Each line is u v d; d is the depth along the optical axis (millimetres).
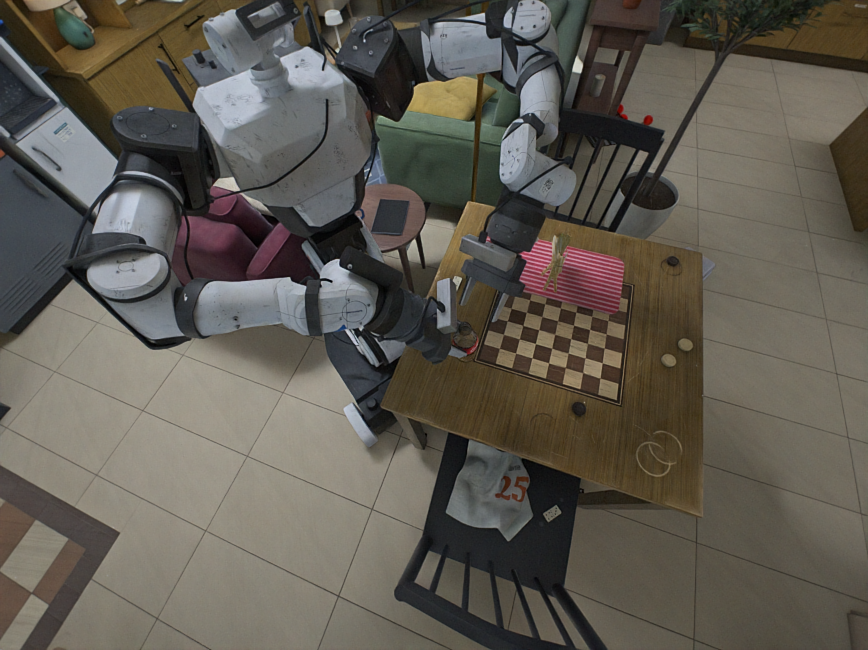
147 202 477
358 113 631
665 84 2780
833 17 2546
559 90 591
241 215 1245
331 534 1382
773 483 1394
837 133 2414
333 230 851
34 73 1618
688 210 2118
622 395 859
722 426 1511
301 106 572
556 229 1126
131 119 513
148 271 405
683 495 749
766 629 1178
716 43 1259
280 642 1225
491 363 915
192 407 1660
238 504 1448
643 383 871
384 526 1389
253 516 1424
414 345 606
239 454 1546
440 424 846
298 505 1437
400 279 545
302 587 1302
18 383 1760
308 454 1534
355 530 1385
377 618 1248
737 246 1974
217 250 1193
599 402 854
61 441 1606
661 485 760
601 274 1029
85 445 1593
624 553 1308
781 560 1270
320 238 841
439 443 1532
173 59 2168
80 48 1876
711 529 1330
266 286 472
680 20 3177
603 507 1162
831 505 1345
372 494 1446
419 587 628
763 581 1243
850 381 1576
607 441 810
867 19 2491
